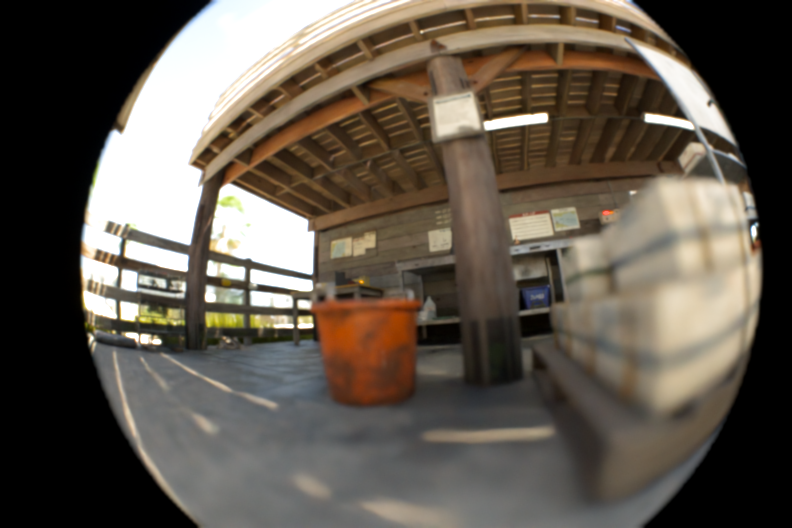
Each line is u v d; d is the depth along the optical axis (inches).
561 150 118.66
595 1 26.08
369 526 8.30
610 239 19.64
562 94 72.16
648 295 9.26
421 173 143.07
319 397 33.76
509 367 35.76
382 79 60.44
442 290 132.88
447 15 47.98
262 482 10.60
